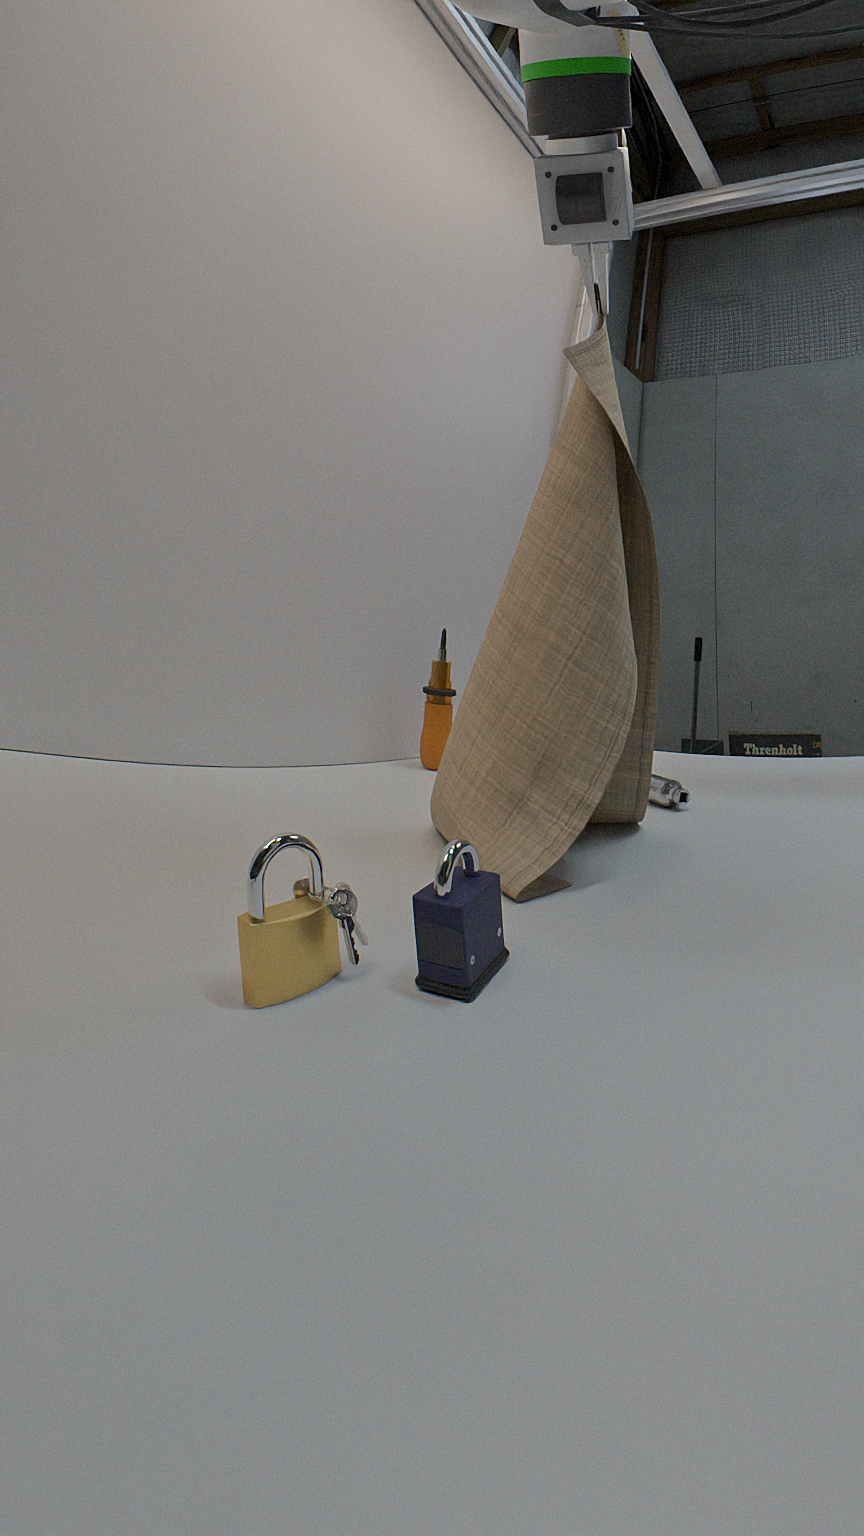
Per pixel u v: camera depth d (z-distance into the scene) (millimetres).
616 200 524
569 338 1026
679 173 4347
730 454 2925
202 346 371
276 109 475
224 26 404
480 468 723
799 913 223
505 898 207
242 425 398
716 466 2903
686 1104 71
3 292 192
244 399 406
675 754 637
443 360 697
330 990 82
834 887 255
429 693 472
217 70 400
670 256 3909
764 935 198
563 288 1035
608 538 413
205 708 265
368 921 141
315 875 118
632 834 344
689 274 3778
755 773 548
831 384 3026
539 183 504
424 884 199
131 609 240
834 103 4143
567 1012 115
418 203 692
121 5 286
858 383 2998
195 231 376
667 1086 79
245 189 435
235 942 82
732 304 3592
